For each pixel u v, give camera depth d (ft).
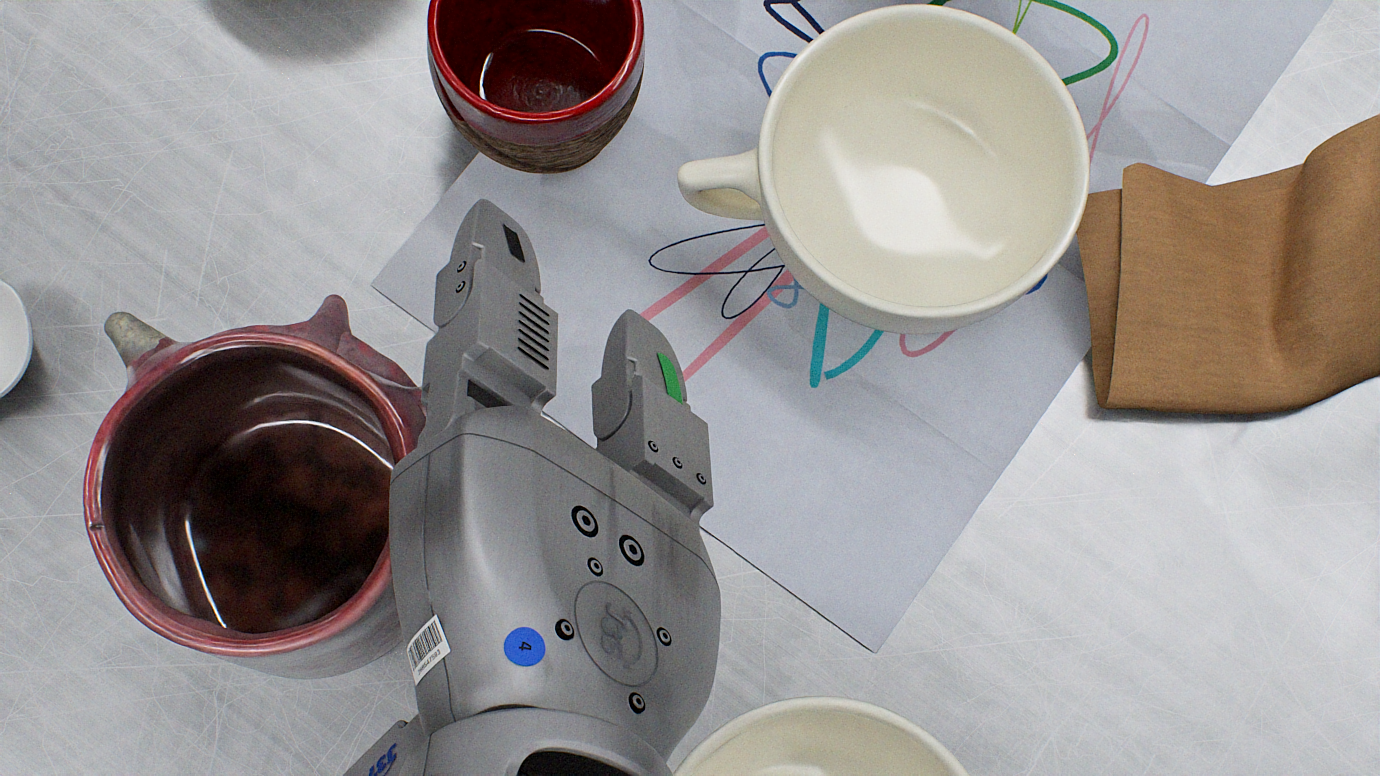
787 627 1.883
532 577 1.245
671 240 1.975
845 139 1.974
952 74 1.946
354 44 2.011
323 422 1.877
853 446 1.931
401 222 1.965
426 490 1.303
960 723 1.869
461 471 1.286
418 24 2.022
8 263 1.929
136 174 1.961
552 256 1.963
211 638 1.526
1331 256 1.905
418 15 2.024
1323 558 1.933
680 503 1.528
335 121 1.988
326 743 1.828
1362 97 2.066
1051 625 1.899
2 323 1.880
